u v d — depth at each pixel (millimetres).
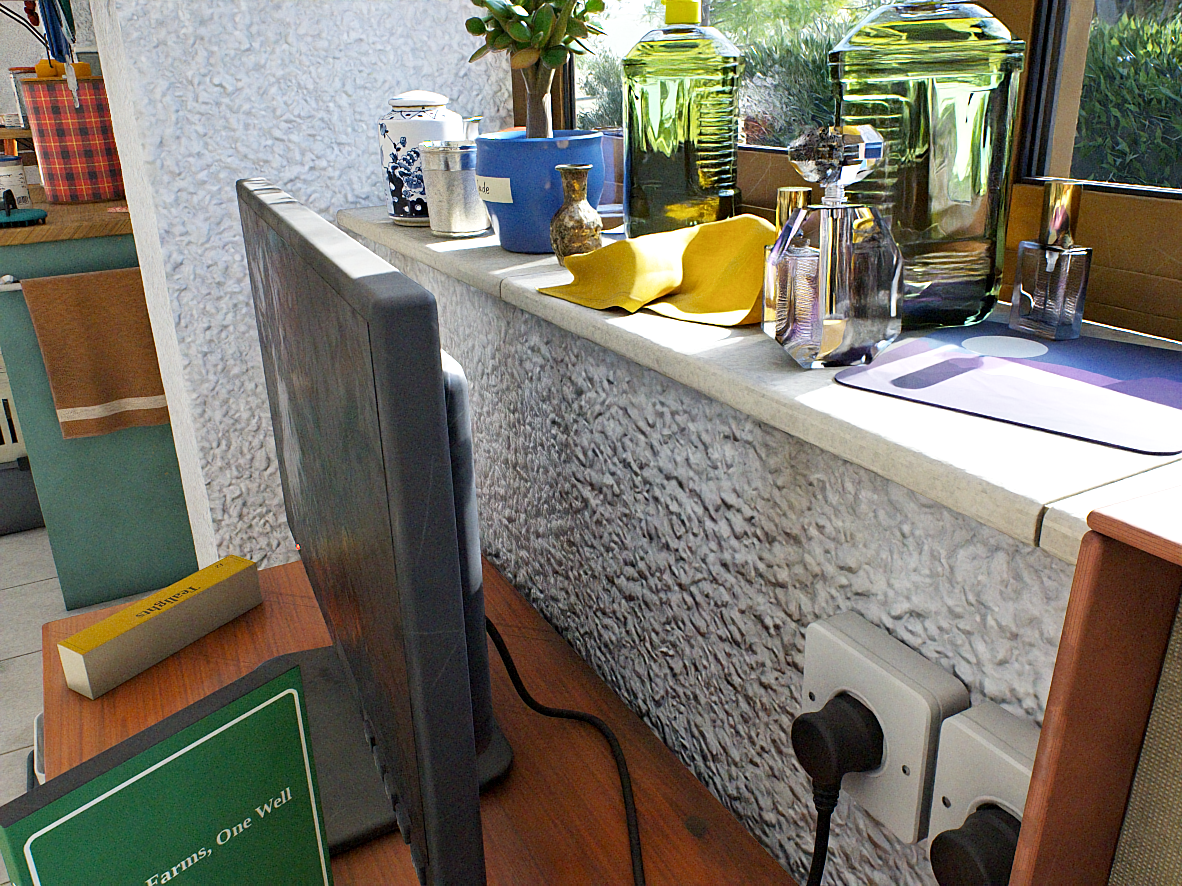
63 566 2084
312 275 496
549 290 736
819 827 499
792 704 585
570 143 838
